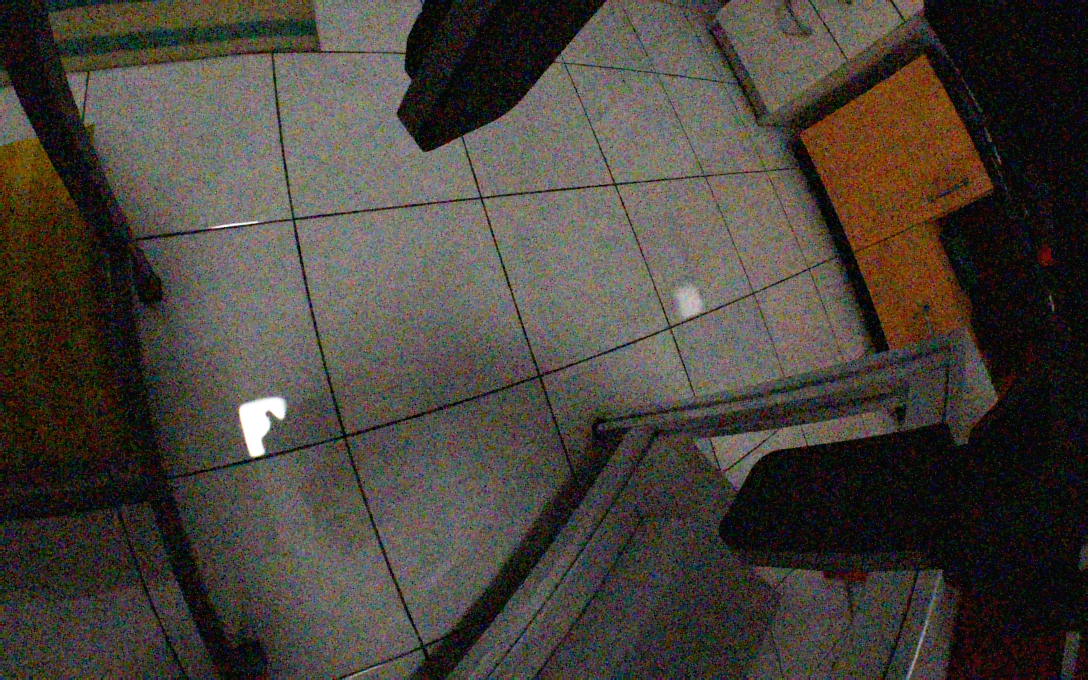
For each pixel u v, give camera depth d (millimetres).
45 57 169
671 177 1095
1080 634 120
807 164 1455
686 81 1303
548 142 946
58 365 366
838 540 55
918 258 1155
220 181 611
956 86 1009
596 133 1026
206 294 550
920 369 350
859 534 53
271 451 519
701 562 465
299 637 434
